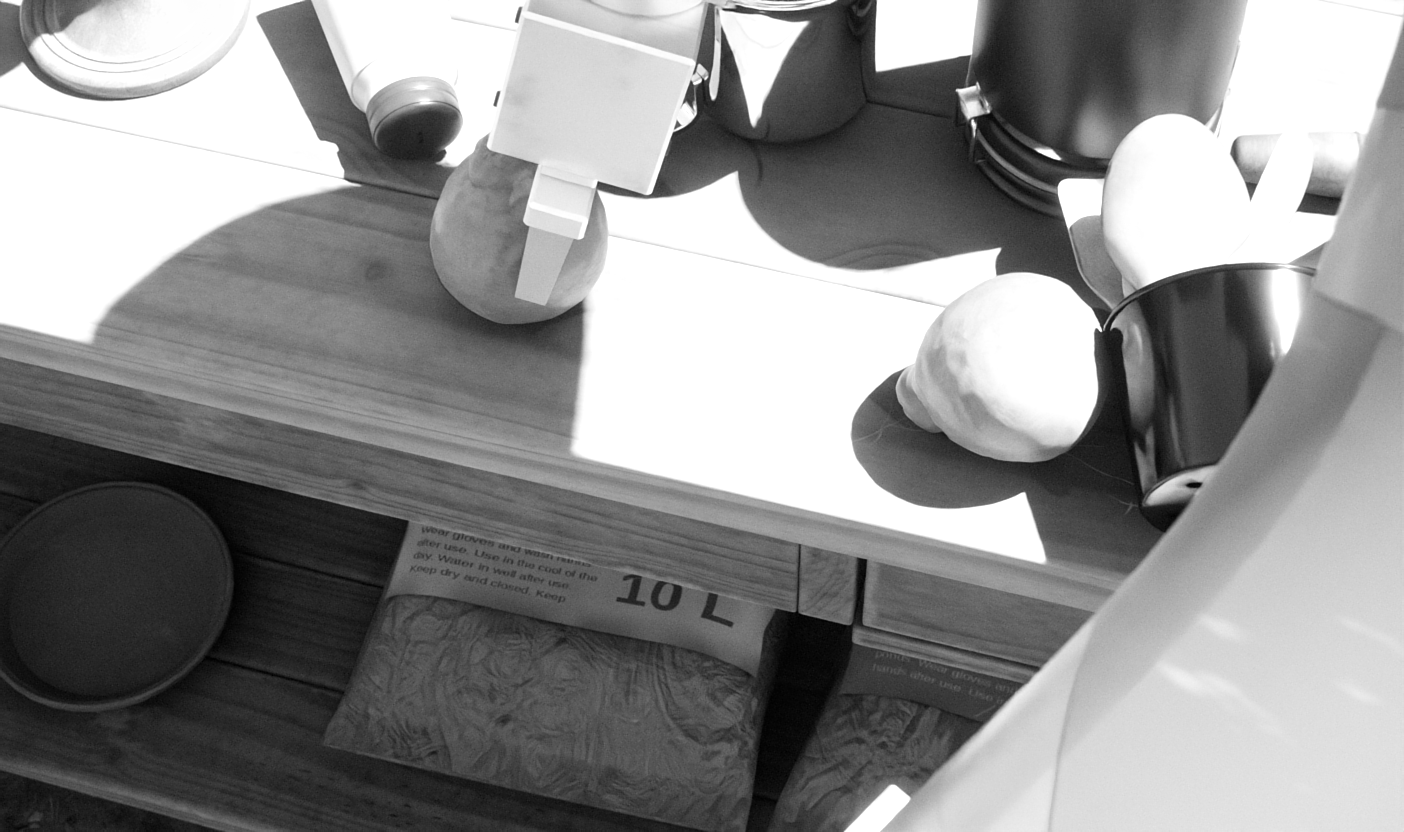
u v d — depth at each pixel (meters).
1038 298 0.834
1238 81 0.981
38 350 0.931
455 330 0.914
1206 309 0.806
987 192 0.949
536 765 1.385
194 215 0.947
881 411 0.891
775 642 1.418
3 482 1.559
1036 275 0.850
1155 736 0.368
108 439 1.055
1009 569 0.865
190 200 0.952
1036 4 0.850
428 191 0.953
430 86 0.934
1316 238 0.935
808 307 0.918
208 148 0.968
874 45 0.935
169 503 1.528
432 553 1.419
